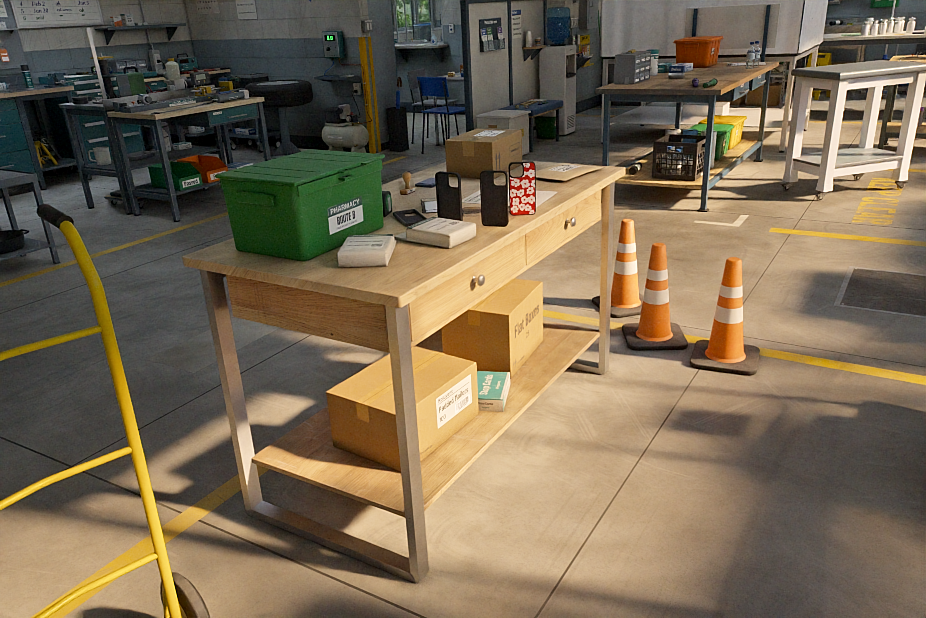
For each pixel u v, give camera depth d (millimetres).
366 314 1886
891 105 7180
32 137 7228
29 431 2997
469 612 1996
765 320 3644
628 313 3757
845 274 4164
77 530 2404
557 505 2394
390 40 8244
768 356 3289
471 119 7601
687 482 2476
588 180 2722
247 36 8611
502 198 2197
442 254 2002
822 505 2342
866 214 5197
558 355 2941
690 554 2163
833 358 3245
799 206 5472
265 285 2046
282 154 8374
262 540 2308
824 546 2173
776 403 2918
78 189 7185
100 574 2209
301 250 1984
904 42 8338
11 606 2114
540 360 2908
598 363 3238
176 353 3612
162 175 5997
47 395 3275
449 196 2212
